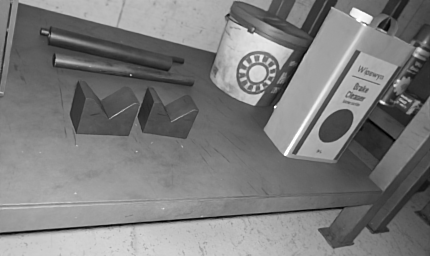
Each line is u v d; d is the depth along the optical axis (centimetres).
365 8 138.2
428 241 105.8
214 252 67.0
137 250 60.2
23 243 52.9
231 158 62.4
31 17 77.7
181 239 66.4
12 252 51.0
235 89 86.4
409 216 114.7
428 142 72.6
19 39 66.9
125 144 53.0
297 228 84.3
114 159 49.0
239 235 73.9
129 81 71.2
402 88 102.7
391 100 104.4
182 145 59.3
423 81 134.8
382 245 93.4
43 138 46.6
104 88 64.6
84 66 65.4
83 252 55.7
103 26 91.7
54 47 70.1
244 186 56.7
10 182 38.5
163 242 64.0
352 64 63.5
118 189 44.5
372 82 68.2
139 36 96.9
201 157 58.6
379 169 78.7
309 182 66.8
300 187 63.8
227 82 86.8
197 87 83.4
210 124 70.1
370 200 77.1
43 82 57.9
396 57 66.6
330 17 66.2
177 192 48.7
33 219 38.5
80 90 49.7
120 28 95.9
